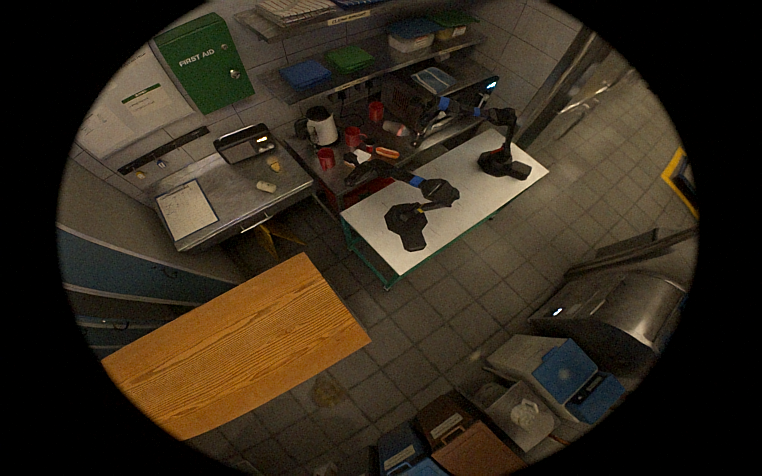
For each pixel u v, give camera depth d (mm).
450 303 2035
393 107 1524
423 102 1189
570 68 1178
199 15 702
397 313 1989
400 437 1481
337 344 1005
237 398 906
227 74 862
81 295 1112
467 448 1110
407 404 1743
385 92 1482
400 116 1532
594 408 1130
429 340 1922
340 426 1666
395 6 825
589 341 1448
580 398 1194
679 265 1242
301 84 993
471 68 1383
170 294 1343
